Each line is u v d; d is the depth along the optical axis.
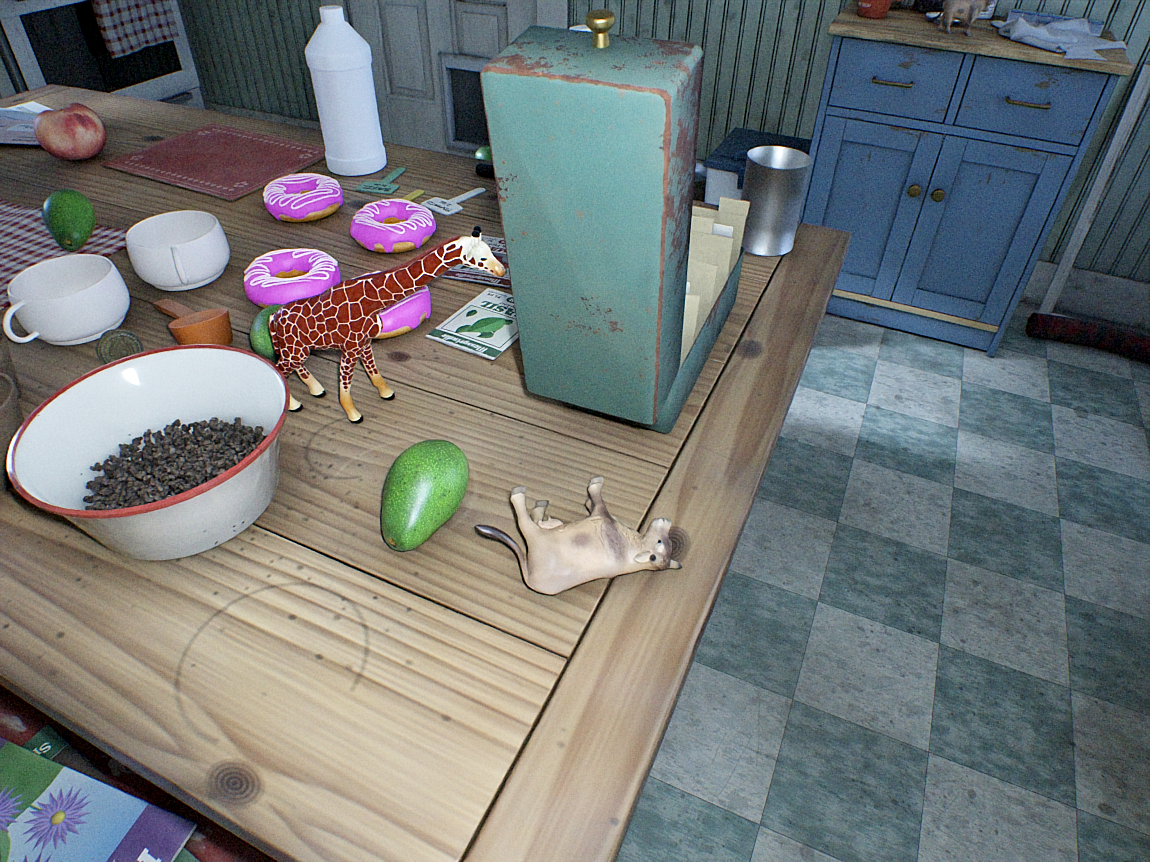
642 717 0.429
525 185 0.423
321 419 0.634
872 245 2.022
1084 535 1.540
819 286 0.830
